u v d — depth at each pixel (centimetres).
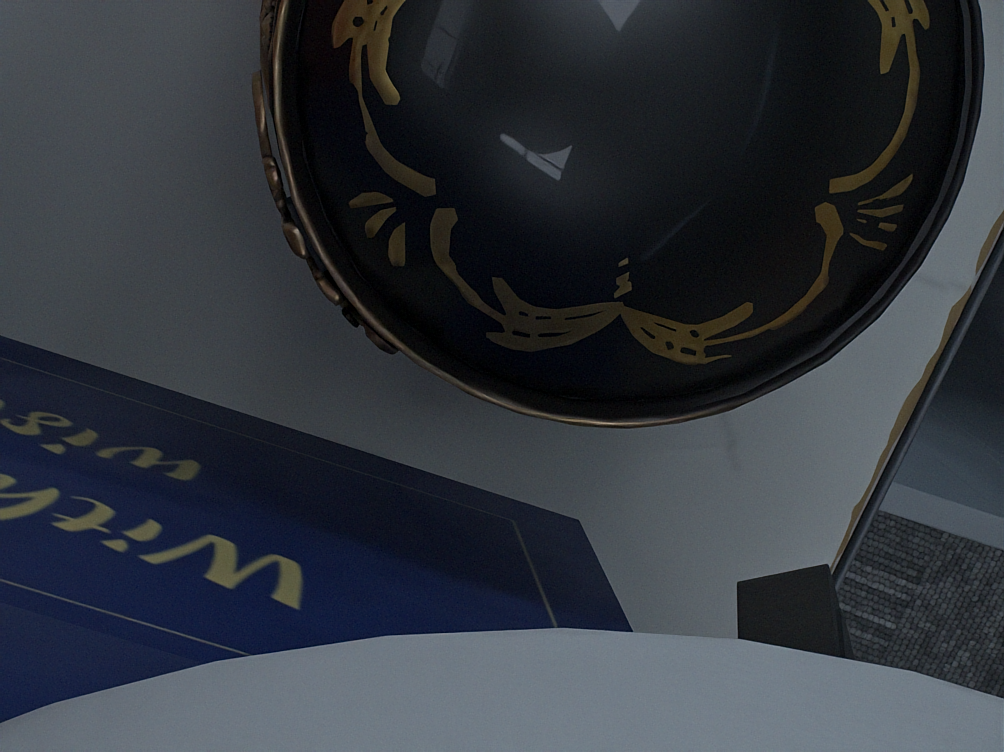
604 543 29.3
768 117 22.6
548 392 24.0
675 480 29.2
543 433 28.9
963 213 28.8
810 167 22.9
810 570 11.5
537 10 22.2
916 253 24.1
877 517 126.2
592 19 22.2
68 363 27.7
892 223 23.8
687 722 7.7
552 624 24.8
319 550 24.4
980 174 28.7
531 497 29.0
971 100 23.8
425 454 28.8
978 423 95.6
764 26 22.5
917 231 24.1
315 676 8.3
